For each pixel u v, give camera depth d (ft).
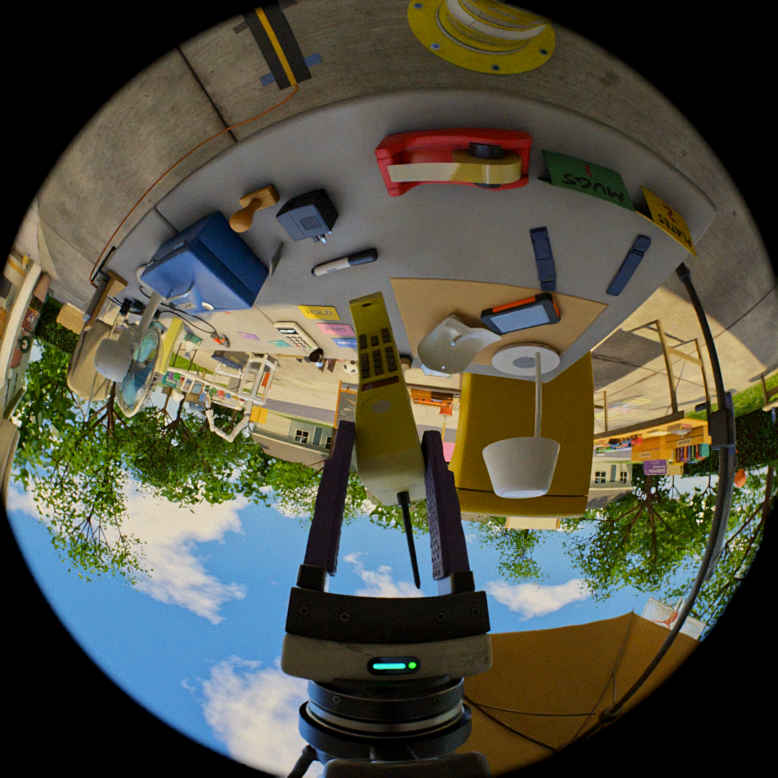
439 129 0.451
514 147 0.383
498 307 1.341
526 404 3.705
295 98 1.208
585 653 1.408
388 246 1.073
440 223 0.877
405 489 0.544
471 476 3.545
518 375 2.301
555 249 0.809
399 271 1.246
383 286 1.405
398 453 0.482
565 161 0.393
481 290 1.249
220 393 10.064
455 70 0.802
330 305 1.716
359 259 1.129
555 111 0.250
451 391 6.895
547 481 1.360
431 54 0.641
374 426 0.542
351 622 0.192
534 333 1.512
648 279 0.658
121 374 1.154
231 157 0.541
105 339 0.986
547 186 0.543
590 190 0.385
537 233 0.761
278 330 2.313
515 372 2.109
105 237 2.473
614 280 0.787
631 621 1.543
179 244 0.782
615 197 0.356
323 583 0.245
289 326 2.042
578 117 0.226
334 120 0.453
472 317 1.532
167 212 0.743
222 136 1.495
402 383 0.649
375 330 0.906
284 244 1.117
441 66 0.784
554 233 0.732
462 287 1.266
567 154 0.381
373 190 0.762
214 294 1.141
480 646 0.166
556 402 3.621
